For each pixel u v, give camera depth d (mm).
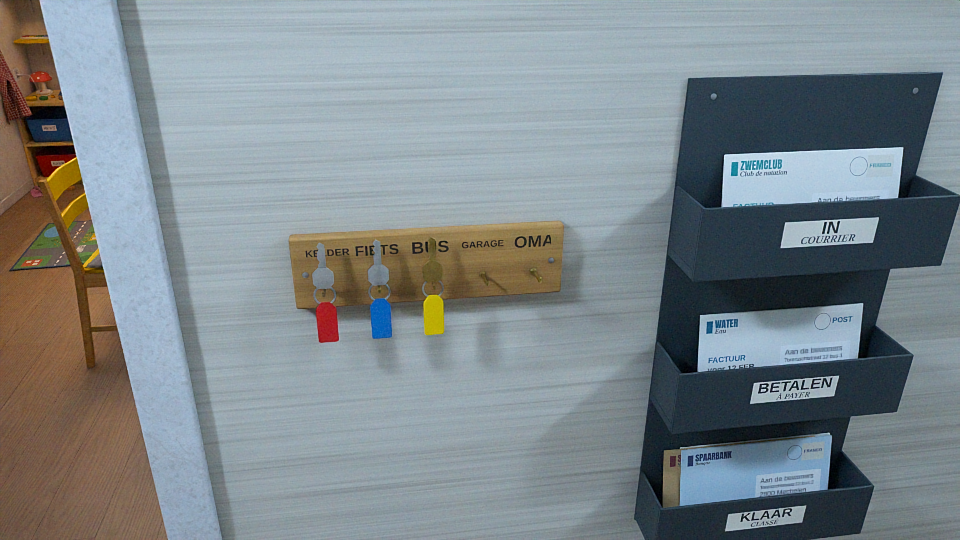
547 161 797
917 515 1136
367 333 853
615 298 884
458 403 914
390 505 967
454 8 715
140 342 799
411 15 712
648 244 860
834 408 909
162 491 886
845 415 917
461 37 728
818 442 1019
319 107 736
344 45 714
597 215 834
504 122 771
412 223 803
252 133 736
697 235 781
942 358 1006
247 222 775
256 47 703
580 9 734
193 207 759
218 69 706
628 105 784
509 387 916
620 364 927
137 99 706
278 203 771
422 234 794
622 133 796
